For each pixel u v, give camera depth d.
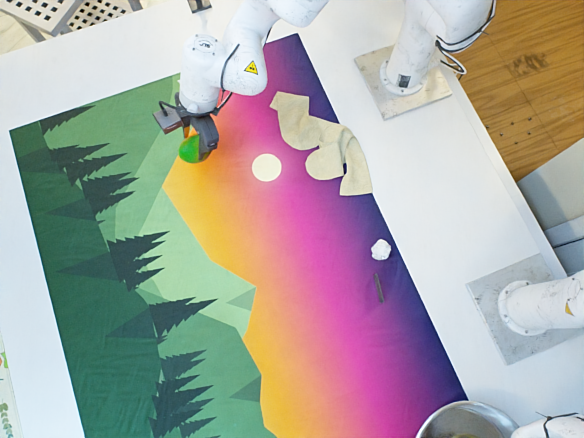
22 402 0.951
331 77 1.161
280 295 1.011
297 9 0.658
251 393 0.956
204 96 0.796
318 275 1.023
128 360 0.973
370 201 1.071
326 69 1.167
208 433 0.935
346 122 1.127
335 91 1.150
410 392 0.957
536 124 1.935
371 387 0.959
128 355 0.976
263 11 0.757
